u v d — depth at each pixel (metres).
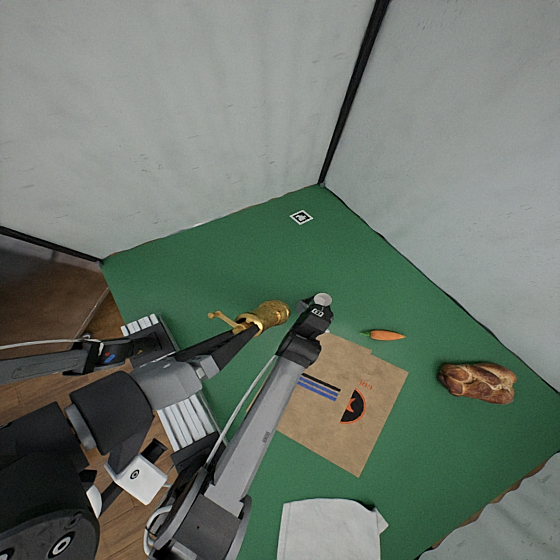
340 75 0.460
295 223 0.768
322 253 0.716
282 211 0.790
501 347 0.592
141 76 0.324
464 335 0.605
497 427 0.516
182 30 0.296
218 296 0.655
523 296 0.475
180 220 0.698
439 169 0.451
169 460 1.111
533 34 0.267
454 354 0.585
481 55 0.310
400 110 0.448
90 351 0.373
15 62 0.262
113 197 0.504
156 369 0.150
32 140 0.339
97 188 0.465
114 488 0.120
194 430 0.483
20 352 0.972
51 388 1.249
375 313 0.632
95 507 0.106
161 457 1.117
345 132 0.598
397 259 0.706
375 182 0.618
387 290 0.662
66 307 1.122
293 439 0.506
